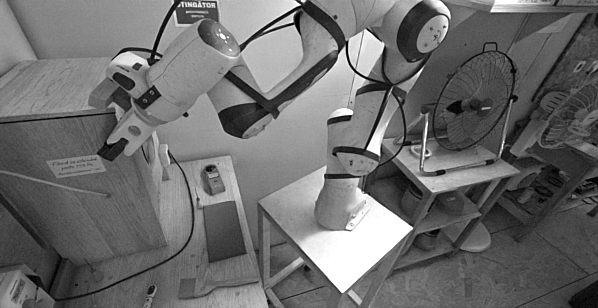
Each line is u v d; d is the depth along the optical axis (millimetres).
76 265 790
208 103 1081
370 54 1181
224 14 907
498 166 1398
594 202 2414
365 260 850
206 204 1012
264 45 1012
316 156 1461
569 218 2240
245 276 801
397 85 625
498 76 1153
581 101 1180
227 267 820
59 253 742
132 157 636
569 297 1699
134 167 654
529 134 1503
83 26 808
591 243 2047
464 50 1338
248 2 908
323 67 483
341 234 923
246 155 1304
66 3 764
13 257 580
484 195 1827
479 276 1776
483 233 2017
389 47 599
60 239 715
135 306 717
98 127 569
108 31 835
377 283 1189
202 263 825
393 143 1441
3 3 709
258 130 503
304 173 1514
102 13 803
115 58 422
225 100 470
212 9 885
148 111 446
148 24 856
